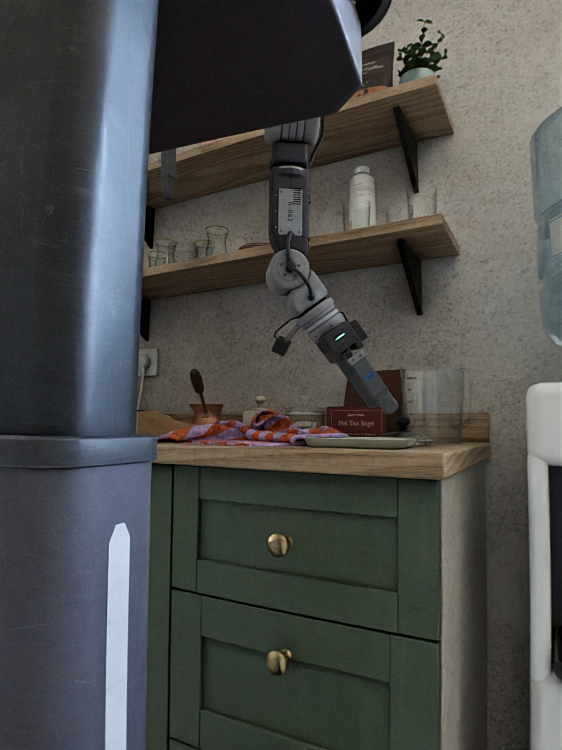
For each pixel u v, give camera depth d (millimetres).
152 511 791
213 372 1351
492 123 1060
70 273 279
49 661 242
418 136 1113
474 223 1060
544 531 626
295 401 1224
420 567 587
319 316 783
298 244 791
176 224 1469
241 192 1366
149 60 343
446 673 595
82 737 249
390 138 1124
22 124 295
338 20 450
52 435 268
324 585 643
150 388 1454
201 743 707
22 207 287
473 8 1102
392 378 1053
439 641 577
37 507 247
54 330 274
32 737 236
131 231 322
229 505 731
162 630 760
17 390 273
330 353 784
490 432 991
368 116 1043
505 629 954
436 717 560
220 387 1335
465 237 1066
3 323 282
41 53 296
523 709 923
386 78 1089
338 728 621
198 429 867
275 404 1250
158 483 791
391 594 601
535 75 1025
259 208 1332
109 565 273
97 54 297
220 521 736
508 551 967
